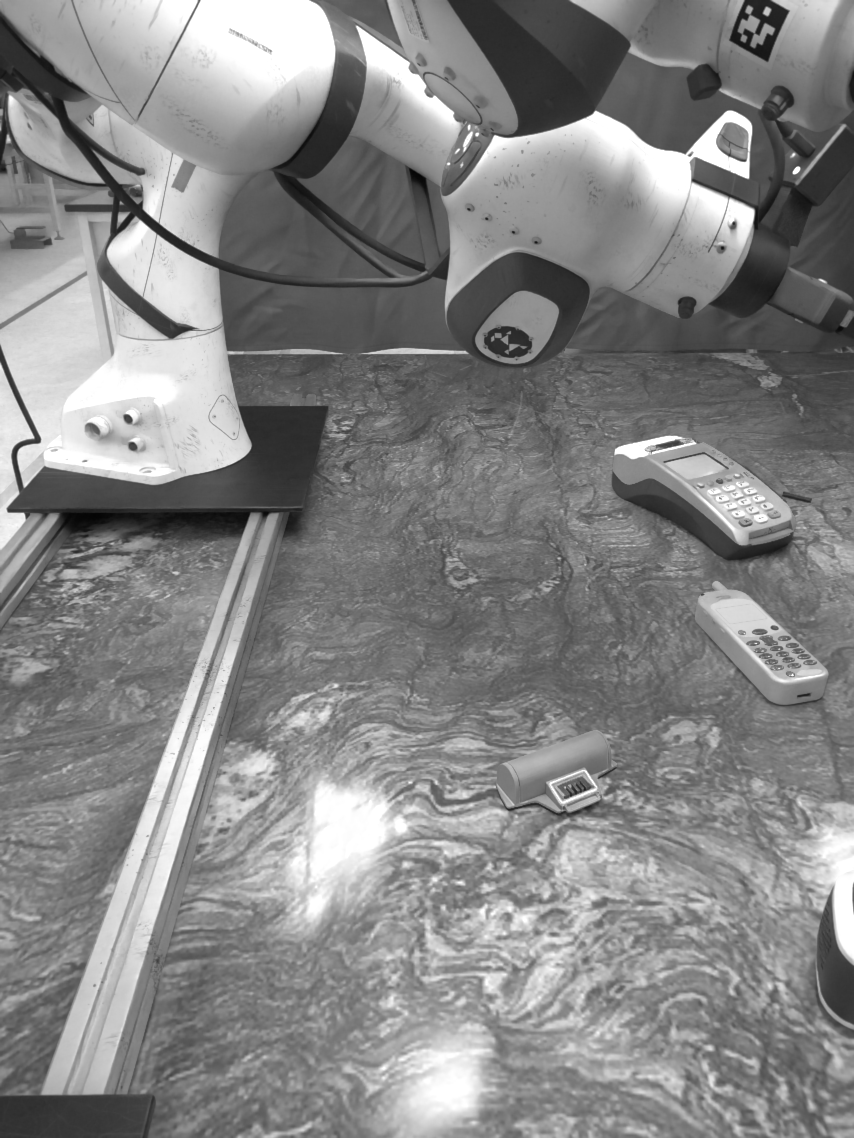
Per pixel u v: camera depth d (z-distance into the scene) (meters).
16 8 0.469
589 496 1.000
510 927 0.510
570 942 0.501
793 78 0.381
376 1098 0.427
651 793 0.601
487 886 0.535
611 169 0.522
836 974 0.443
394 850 0.559
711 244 0.544
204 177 0.826
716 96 1.307
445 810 0.588
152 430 0.941
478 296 0.589
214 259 0.595
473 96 0.359
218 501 0.907
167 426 0.931
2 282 5.852
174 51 0.475
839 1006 0.446
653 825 0.576
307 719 0.668
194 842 0.555
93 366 4.297
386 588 0.830
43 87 0.521
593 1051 0.447
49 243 6.968
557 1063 0.441
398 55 0.593
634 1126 0.415
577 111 0.366
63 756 0.634
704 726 0.661
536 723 0.664
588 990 0.476
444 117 0.613
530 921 0.513
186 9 0.468
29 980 0.481
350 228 0.653
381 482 1.033
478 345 0.619
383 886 0.535
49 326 4.919
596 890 0.532
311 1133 0.413
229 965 0.489
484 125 0.381
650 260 0.549
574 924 0.511
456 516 0.958
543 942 0.501
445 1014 0.464
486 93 0.354
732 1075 0.436
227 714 0.655
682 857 0.554
